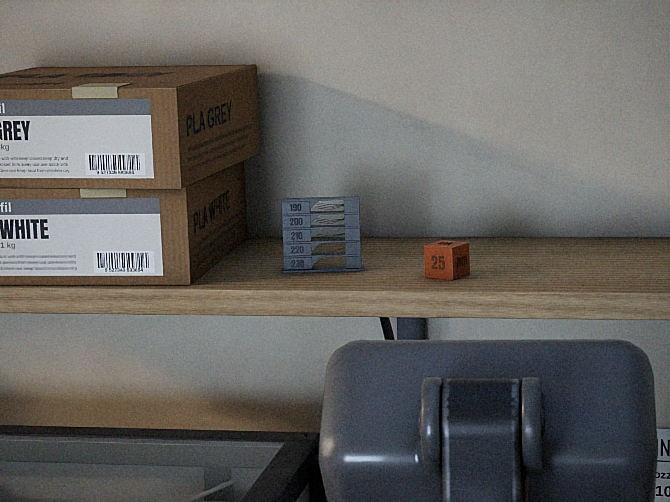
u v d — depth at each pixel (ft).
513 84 4.731
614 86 4.678
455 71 4.755
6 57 5.002
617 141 4.703
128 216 4.274
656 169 4.697
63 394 5.158
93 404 5.145
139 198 4.261
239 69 4.664
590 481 1.636
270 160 4.903
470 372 1.694
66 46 4.960
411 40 4.763
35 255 4.331
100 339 5.103
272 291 4.198
